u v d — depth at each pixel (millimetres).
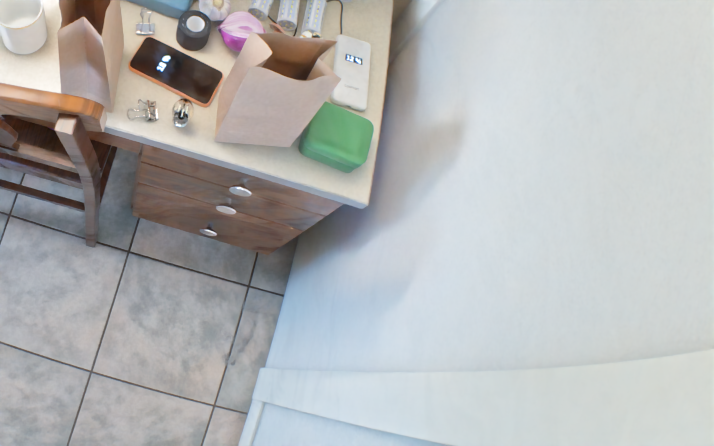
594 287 422
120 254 1692
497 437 483
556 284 488
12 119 1316
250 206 1222
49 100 762
